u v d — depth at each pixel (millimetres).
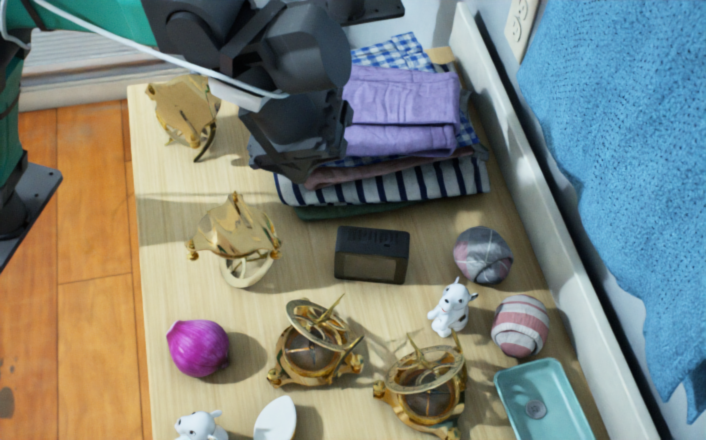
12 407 1823
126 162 2253
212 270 1023
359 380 945
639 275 660
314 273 1028
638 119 593
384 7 1320
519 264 1051
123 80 2333
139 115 1170
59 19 661
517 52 1092
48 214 2137
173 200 1084
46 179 1081
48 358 1898
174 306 990
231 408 917
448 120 1033
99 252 2076
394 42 1171
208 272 1021
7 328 1938
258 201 1090
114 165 2244
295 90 662
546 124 770
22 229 1028
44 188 1073
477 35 1174
